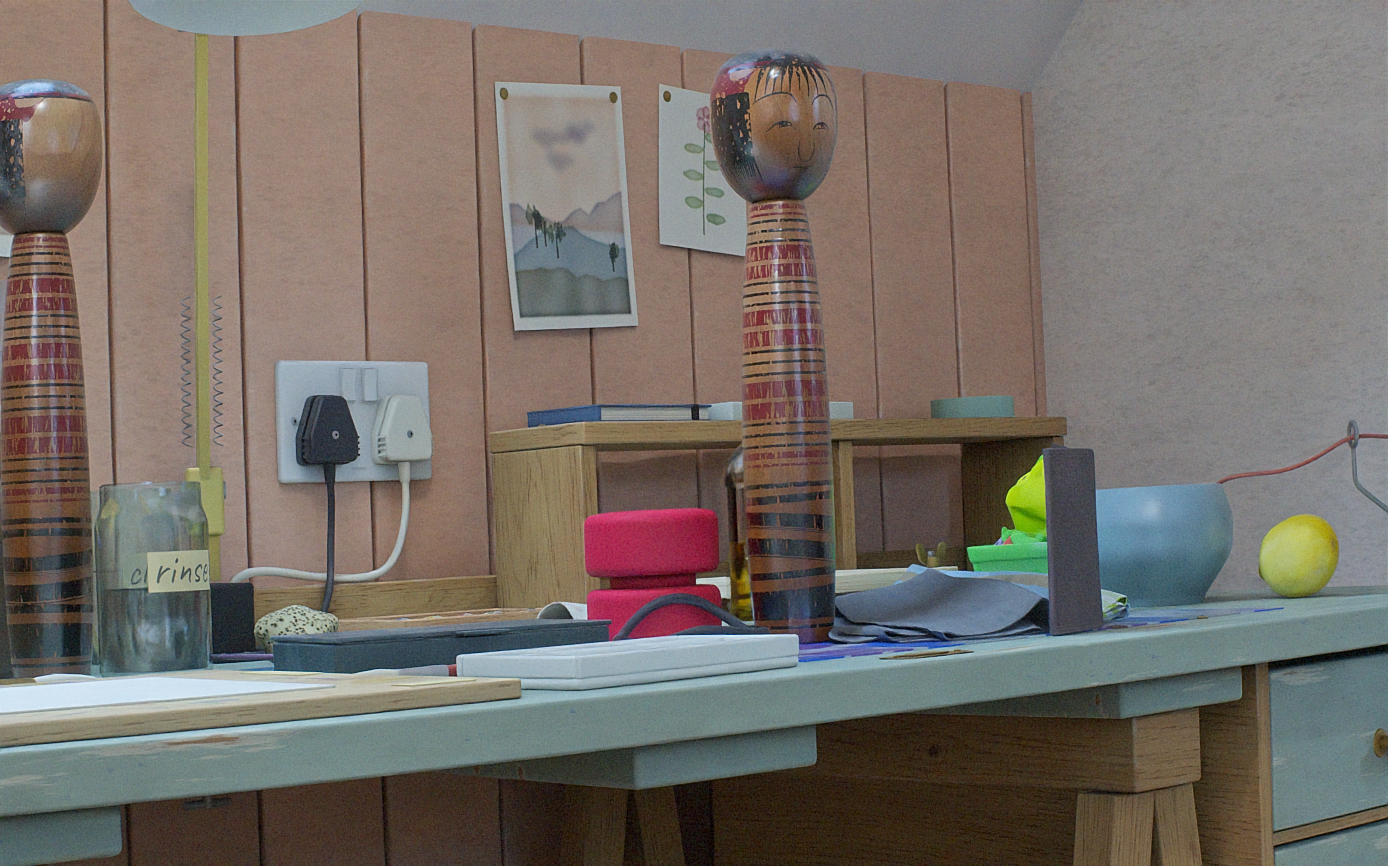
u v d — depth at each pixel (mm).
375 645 1444
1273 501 2348
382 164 2039
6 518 1580
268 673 1364
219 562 1839
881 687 1347
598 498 2176
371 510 2020
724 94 1639
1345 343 2281
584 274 2171
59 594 1572
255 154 1956
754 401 1637
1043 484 1844
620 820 2019
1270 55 2347
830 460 1645
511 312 2120
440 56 2084
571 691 1264
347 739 1116
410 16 2066
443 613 1949
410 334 2048
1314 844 1667
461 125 2095
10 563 1576
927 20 2426
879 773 1749
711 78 2291
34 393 1575
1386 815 1737
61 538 1575
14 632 1576
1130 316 2490
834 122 1649
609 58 2209
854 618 1670
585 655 1269
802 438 1627
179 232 1907
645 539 1629
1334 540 1911
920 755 1716
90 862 1821
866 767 1759
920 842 1881
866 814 1928
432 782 2036
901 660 1391
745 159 1632
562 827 2124
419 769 1142
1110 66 2508
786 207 1644
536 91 2149
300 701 1133
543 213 2146
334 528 1957
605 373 2185
